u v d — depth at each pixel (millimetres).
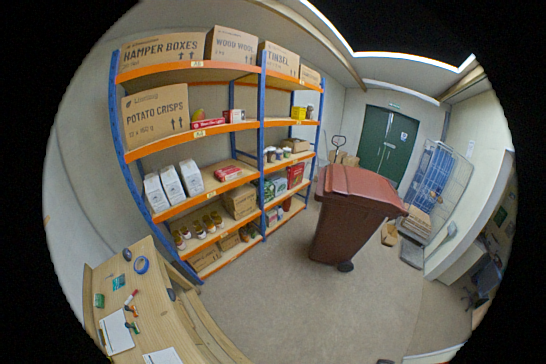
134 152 394
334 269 1387
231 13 359
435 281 838
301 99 1782
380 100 2222
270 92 1359
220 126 719
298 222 2045
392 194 886
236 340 694
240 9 333
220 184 946
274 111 1549
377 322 744
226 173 999
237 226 1217
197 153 1106
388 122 2433
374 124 2730
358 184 952
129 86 274
